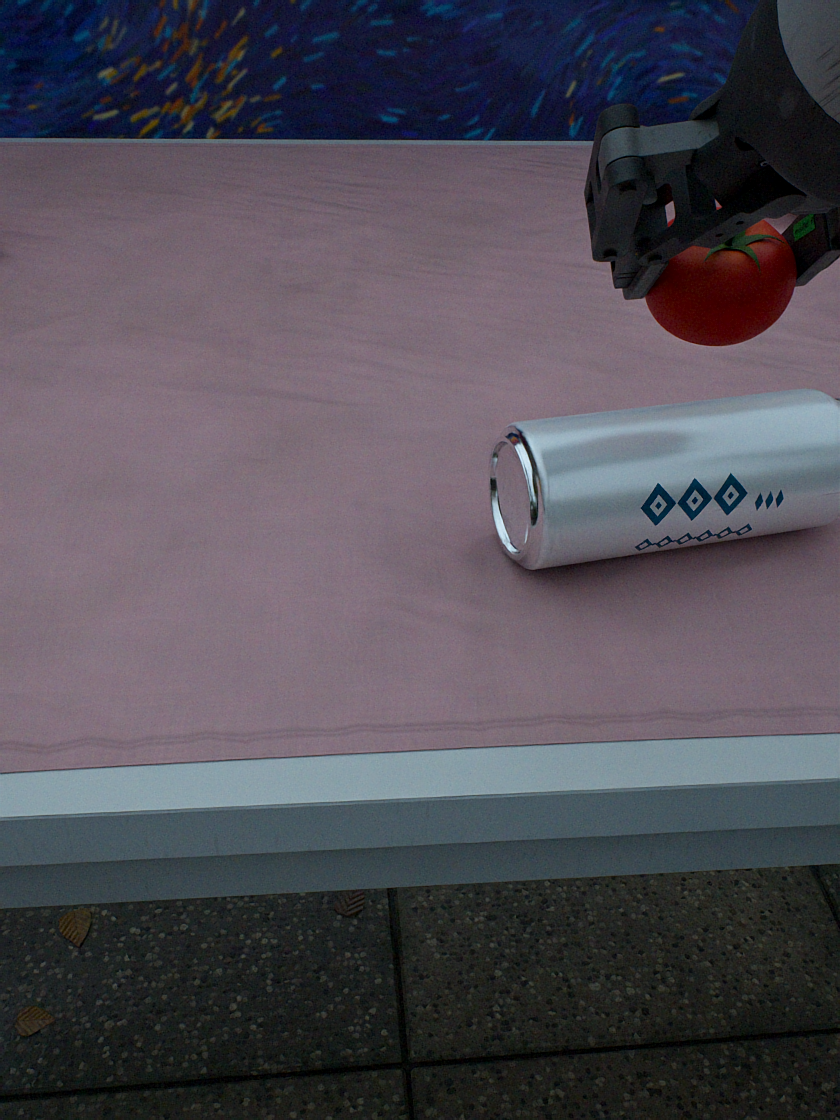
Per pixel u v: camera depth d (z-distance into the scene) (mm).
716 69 983
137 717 385
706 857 413
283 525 485
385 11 929
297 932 1106
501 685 403
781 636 431
